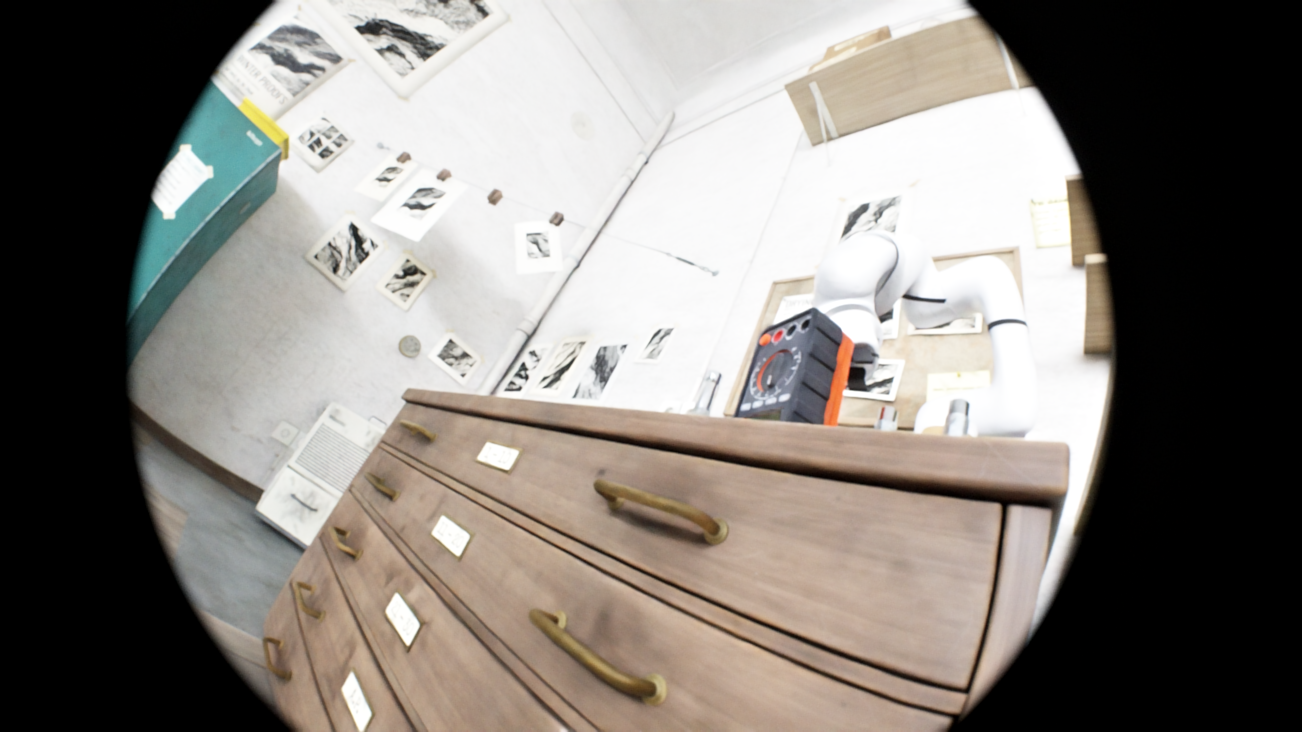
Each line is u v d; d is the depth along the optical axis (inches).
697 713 8.58
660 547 11.93
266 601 36.87
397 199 75.32
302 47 70.54
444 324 91.05
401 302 84.90
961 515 7.86
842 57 65.09
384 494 26.44
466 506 19.52
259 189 59.36
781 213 69.97
